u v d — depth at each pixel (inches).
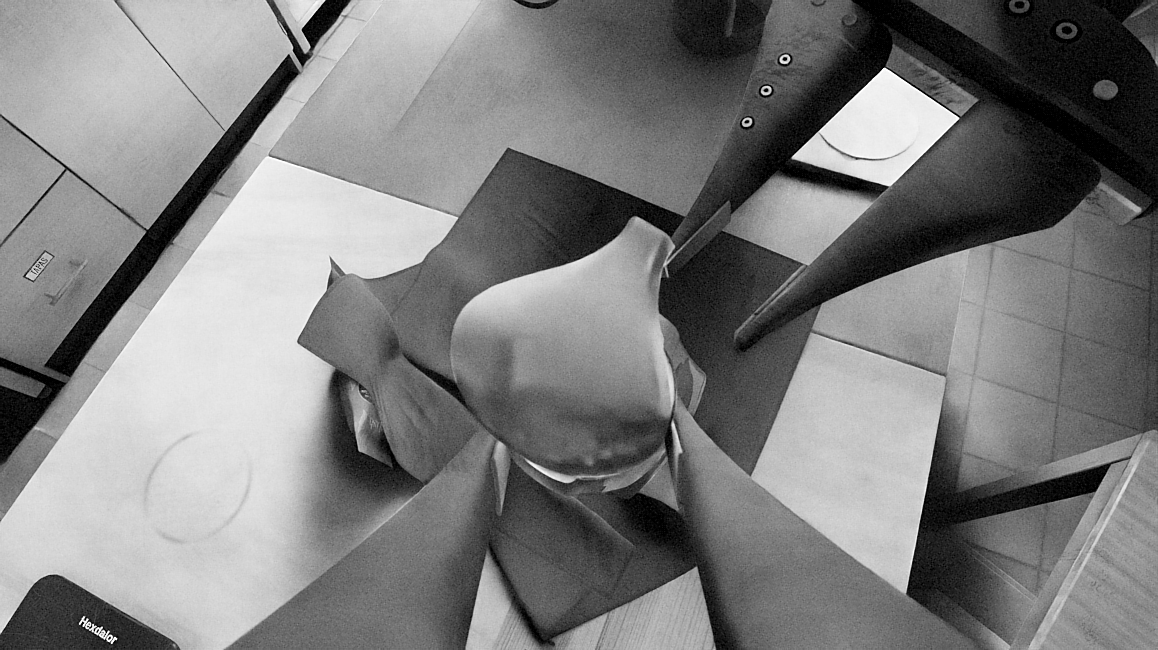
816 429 21.98
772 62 7.32
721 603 3.74
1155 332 58.45
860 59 7.13
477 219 26.51
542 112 28.89
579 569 20.32
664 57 29.94
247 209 27.52
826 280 6.62
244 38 68.64
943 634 3.19
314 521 21.61
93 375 62.91
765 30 7.57
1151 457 25.42
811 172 26.63
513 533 20.87
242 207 27.58
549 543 20.71
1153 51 73.38
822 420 22.11
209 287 25.91
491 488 5.17
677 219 25.94
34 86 50.59
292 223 27.04
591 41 30.67
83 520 22.04
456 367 4.09
